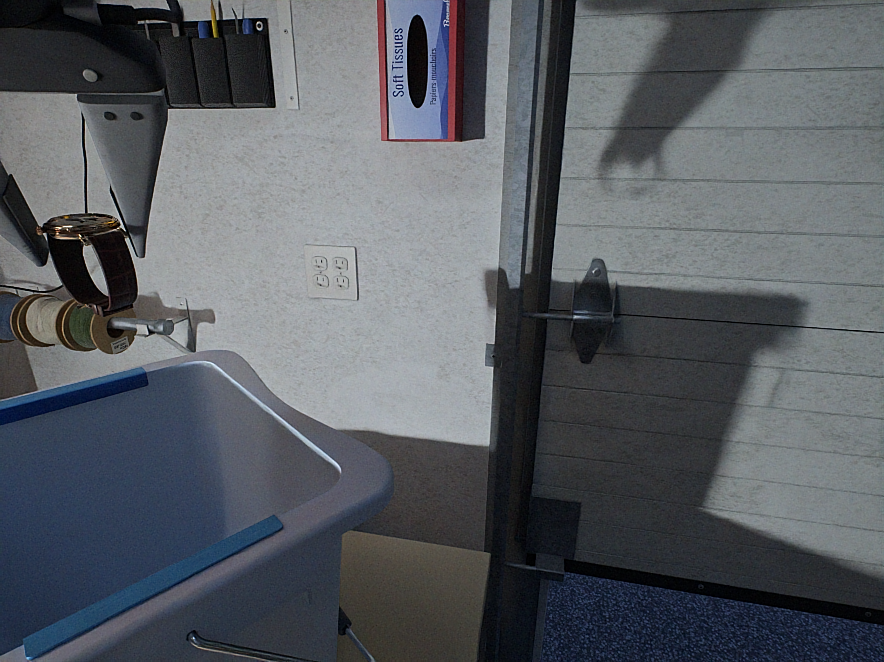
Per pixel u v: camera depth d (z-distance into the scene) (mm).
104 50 229
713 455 922
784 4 677
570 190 816
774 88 712
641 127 765
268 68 919
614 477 981
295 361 1138
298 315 1094
